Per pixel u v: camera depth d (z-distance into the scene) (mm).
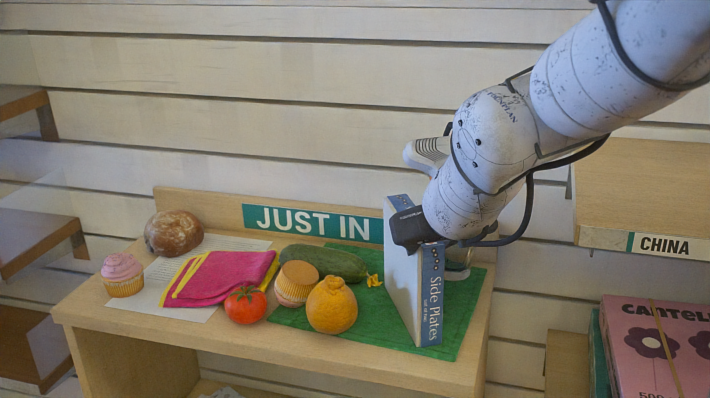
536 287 989
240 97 1001
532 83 396
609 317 854
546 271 972
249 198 1061
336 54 921
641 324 837
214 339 827
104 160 1141
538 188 918
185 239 1016
